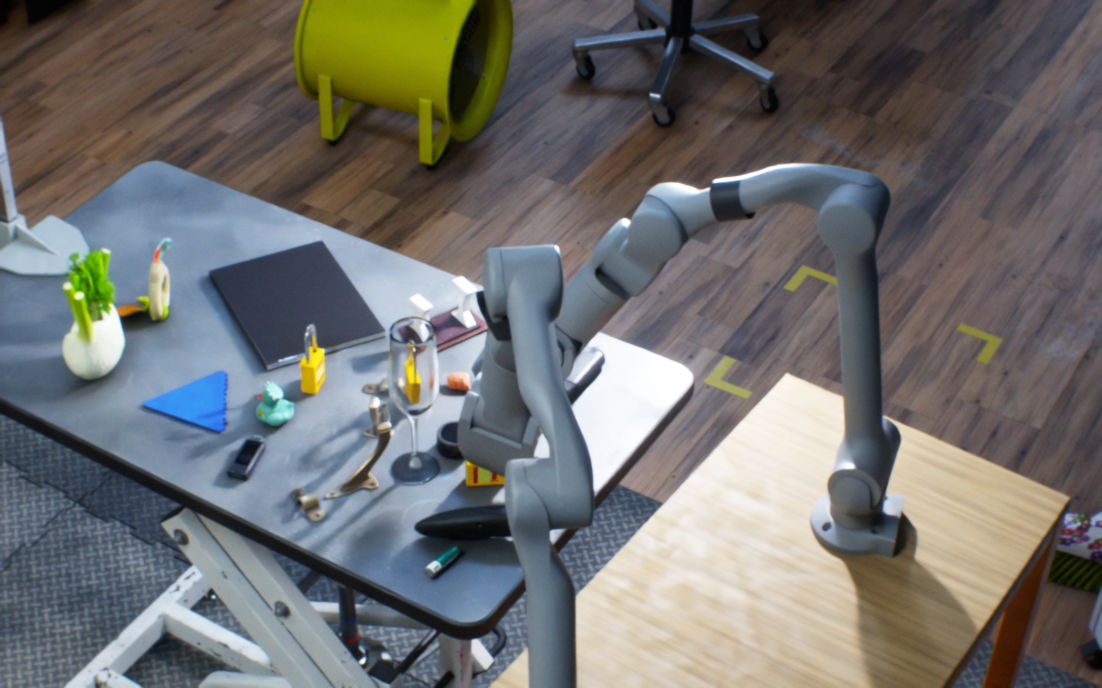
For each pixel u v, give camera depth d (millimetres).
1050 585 3380
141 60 4759
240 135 4486
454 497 2249
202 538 2555
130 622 3236
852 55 4873
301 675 2595
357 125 4532
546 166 4412
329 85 4327
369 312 2507
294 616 2519
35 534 3396
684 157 4460
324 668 2552
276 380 2409
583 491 1637
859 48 4904
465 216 4243
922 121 4627
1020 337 3955
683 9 4604
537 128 4542
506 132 4524
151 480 2265
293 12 4970
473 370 2226
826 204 1970
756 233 4224
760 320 3975
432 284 2577
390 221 4220
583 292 2150
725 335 3931
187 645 3199
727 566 2203
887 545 2210
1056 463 3643
